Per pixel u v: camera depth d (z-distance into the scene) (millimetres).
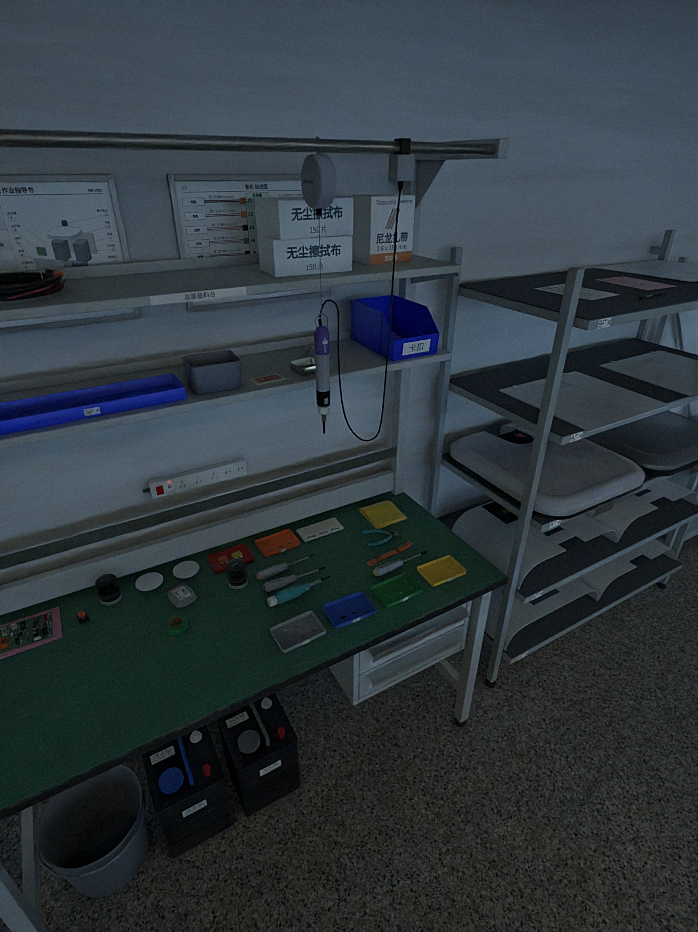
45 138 788
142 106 1159
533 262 1947
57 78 1069
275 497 1823
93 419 1087
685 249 2379
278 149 962
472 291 1684
